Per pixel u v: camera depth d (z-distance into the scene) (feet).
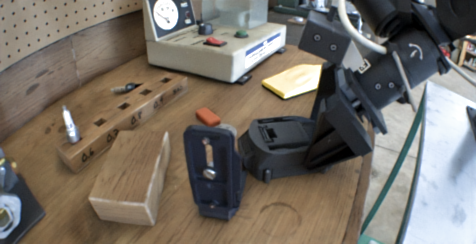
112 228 0.757
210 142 0.639
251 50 1.731
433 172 1.034
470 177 0.981
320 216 0.866
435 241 0.713
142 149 0.933
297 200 0.929
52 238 0.652
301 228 0.825
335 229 0.817
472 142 1.247
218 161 0.690
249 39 1.786
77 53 1.512
